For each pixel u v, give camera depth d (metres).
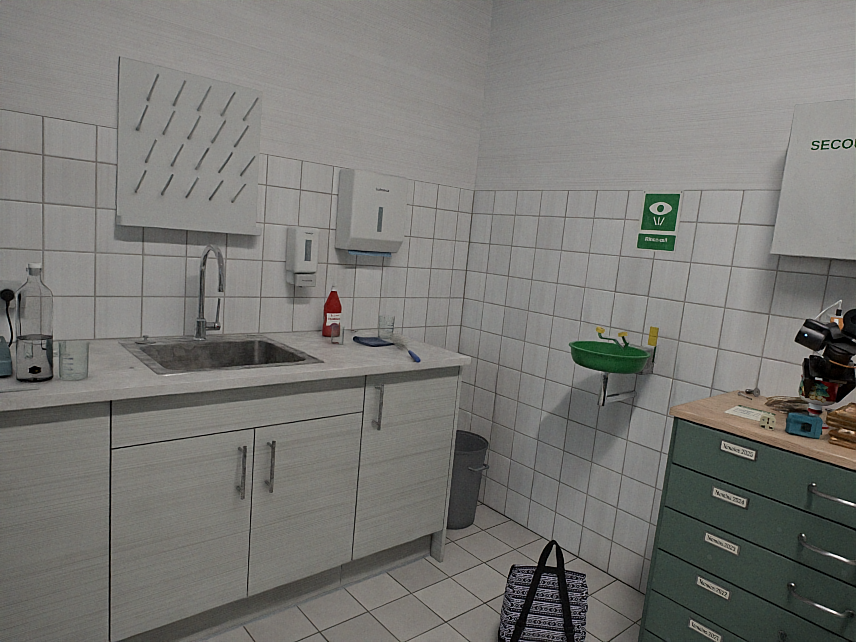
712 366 2.106
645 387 2.310
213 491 1.717
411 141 2.704
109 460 1.515
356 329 2.684
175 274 2.119
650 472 2.301
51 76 1.778
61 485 1.449
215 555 1.756
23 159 1.768
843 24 1.771
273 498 1.855
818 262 1.841
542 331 2.698
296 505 1.916
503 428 2.900
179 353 2.035
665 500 1.748
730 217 2.045
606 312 2.437
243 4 2.112
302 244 2.326
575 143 2.533
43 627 1.475
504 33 2.830
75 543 1.493
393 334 2.379
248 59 2.157
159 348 1.989
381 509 2.164
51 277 1.869
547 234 2.662
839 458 1.386
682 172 2.173
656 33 2.236
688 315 2.169
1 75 1.699
